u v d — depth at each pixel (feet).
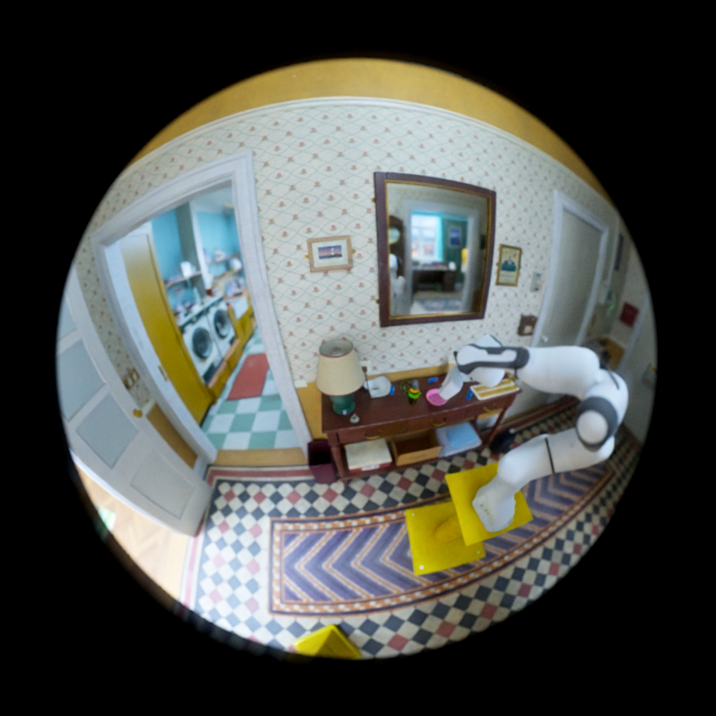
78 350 1.442
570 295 3.814
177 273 7.494
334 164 2.188
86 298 1.723
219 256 10.723
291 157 2.031
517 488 1.645
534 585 1.748
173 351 5.439
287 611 2.121
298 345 3.676
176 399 4.327
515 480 1.404
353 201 2.539
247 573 2.761
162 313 4.897
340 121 1.783
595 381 0.832
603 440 0.636
